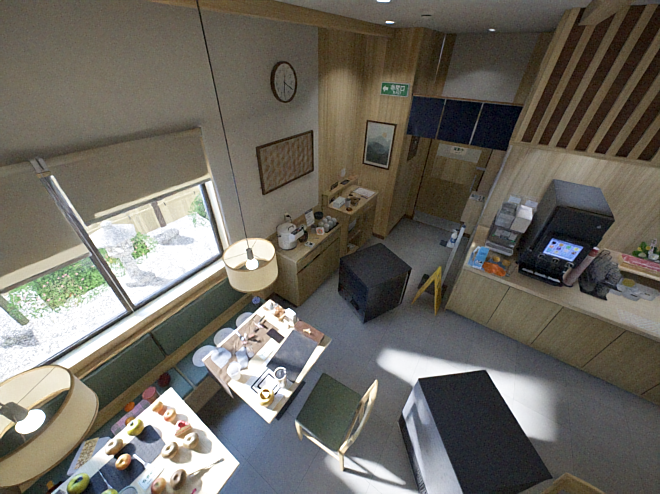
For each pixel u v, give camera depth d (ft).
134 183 5.356
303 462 6.813
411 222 16.810
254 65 6.778
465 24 8.359
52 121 4.148
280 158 8.707
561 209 7.243
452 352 9.455
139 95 4.970
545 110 6.266
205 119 6.195
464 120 10.139
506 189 10.344
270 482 6.481
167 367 7.529
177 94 5.509
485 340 9.889
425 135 11.199
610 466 6.891
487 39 10.929
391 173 12.839
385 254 10.643
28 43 3.696
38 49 3.787
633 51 5.139
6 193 3.975
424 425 5.773
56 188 4.689
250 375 6.337
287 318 7.579
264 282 4.886
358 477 6.596
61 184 4.448
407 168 14.025
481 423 5.251
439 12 6.273
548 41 9.986
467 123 10.133
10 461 2.463
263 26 6.609
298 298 10.356
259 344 7.013
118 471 4.835
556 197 7.735
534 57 10.401
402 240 15.141
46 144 4.181
